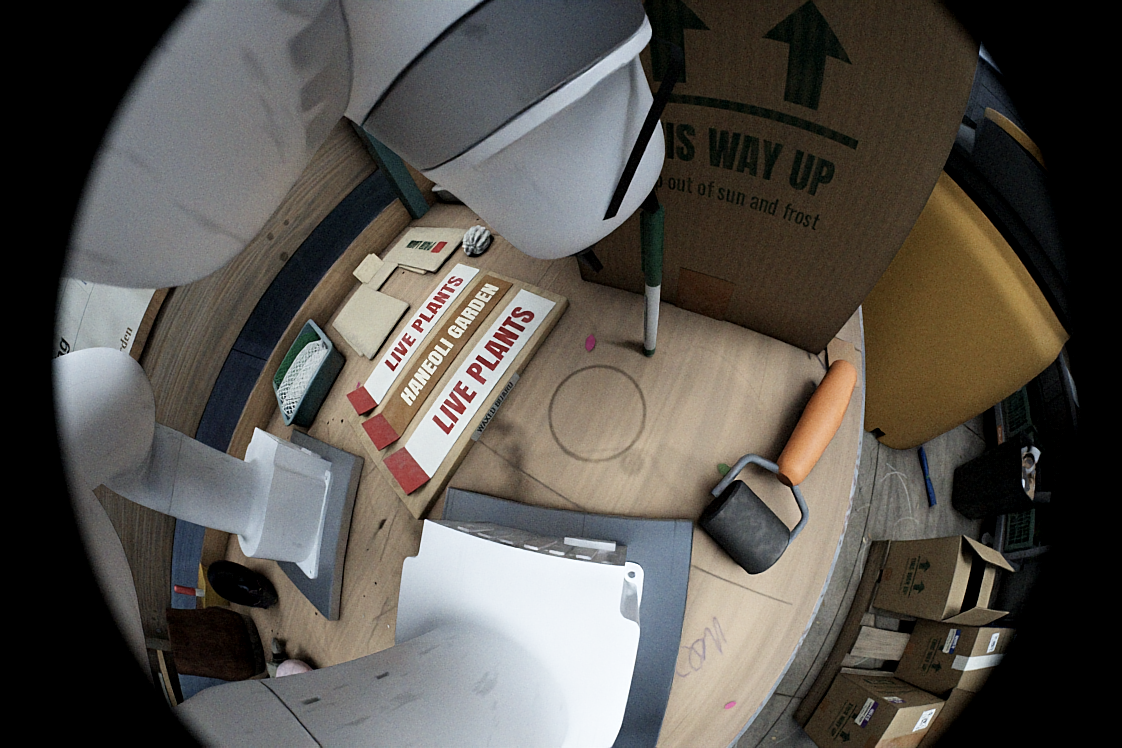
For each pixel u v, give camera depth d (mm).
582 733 61
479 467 228
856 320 201
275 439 201
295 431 287
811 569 128
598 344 257
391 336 337
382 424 252
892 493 634
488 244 369
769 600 129
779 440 180
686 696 108
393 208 454
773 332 213
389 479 227
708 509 164
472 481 223
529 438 231
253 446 193
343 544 207
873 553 549
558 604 95
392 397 270
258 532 139
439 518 212
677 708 104
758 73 72
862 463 754
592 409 230
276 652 126
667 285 241
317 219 358
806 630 107
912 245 397
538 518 183
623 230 214
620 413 223
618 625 86
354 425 267
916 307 435
